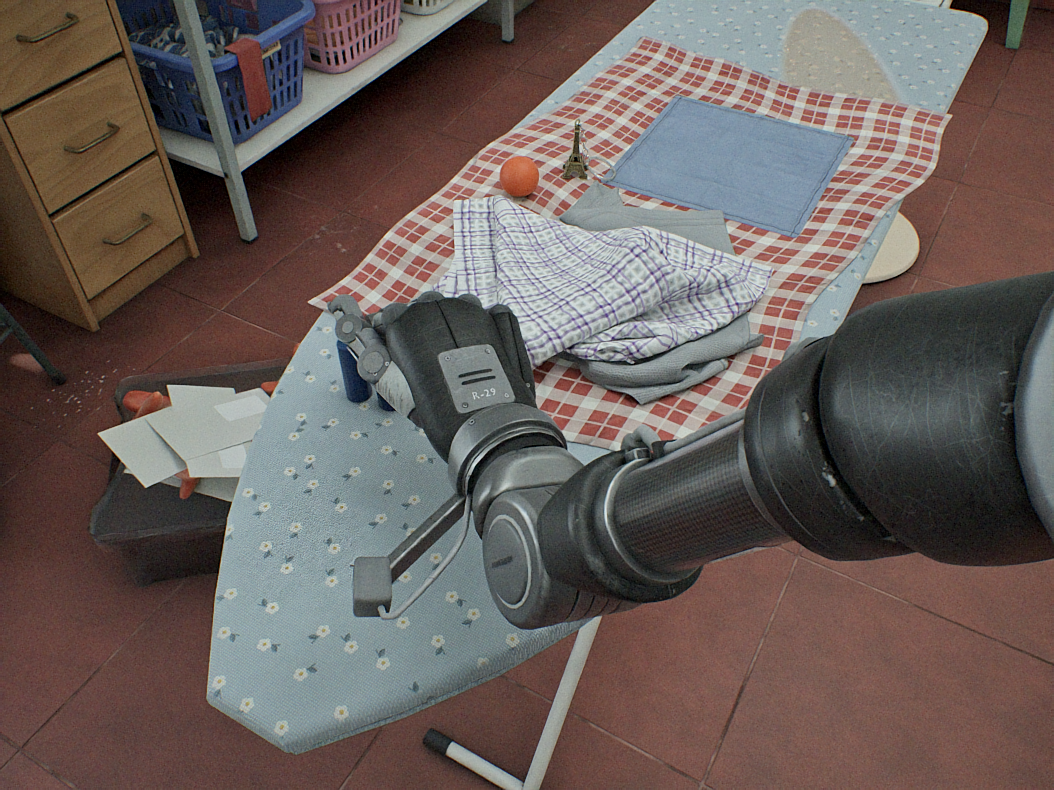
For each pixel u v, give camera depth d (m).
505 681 1.415
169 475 1.415
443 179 2.426
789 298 0.725
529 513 0.400
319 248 2.214
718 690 1.402
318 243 2.228
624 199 0.828
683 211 0.808
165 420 1.474
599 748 1.340
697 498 0.311
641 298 0.660
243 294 2.092
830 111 0.935
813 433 0.248
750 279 0.732
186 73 2.017
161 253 2.115
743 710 1.379
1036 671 1.421
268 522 0.576
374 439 0.625
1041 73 2.802
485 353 0.507
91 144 1.785
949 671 1.422
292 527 0.574
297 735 0.481
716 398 0.646
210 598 1.525
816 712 1.376
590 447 0.618
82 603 1.522
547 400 0.647
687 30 1.077
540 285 0.691
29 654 1.458
